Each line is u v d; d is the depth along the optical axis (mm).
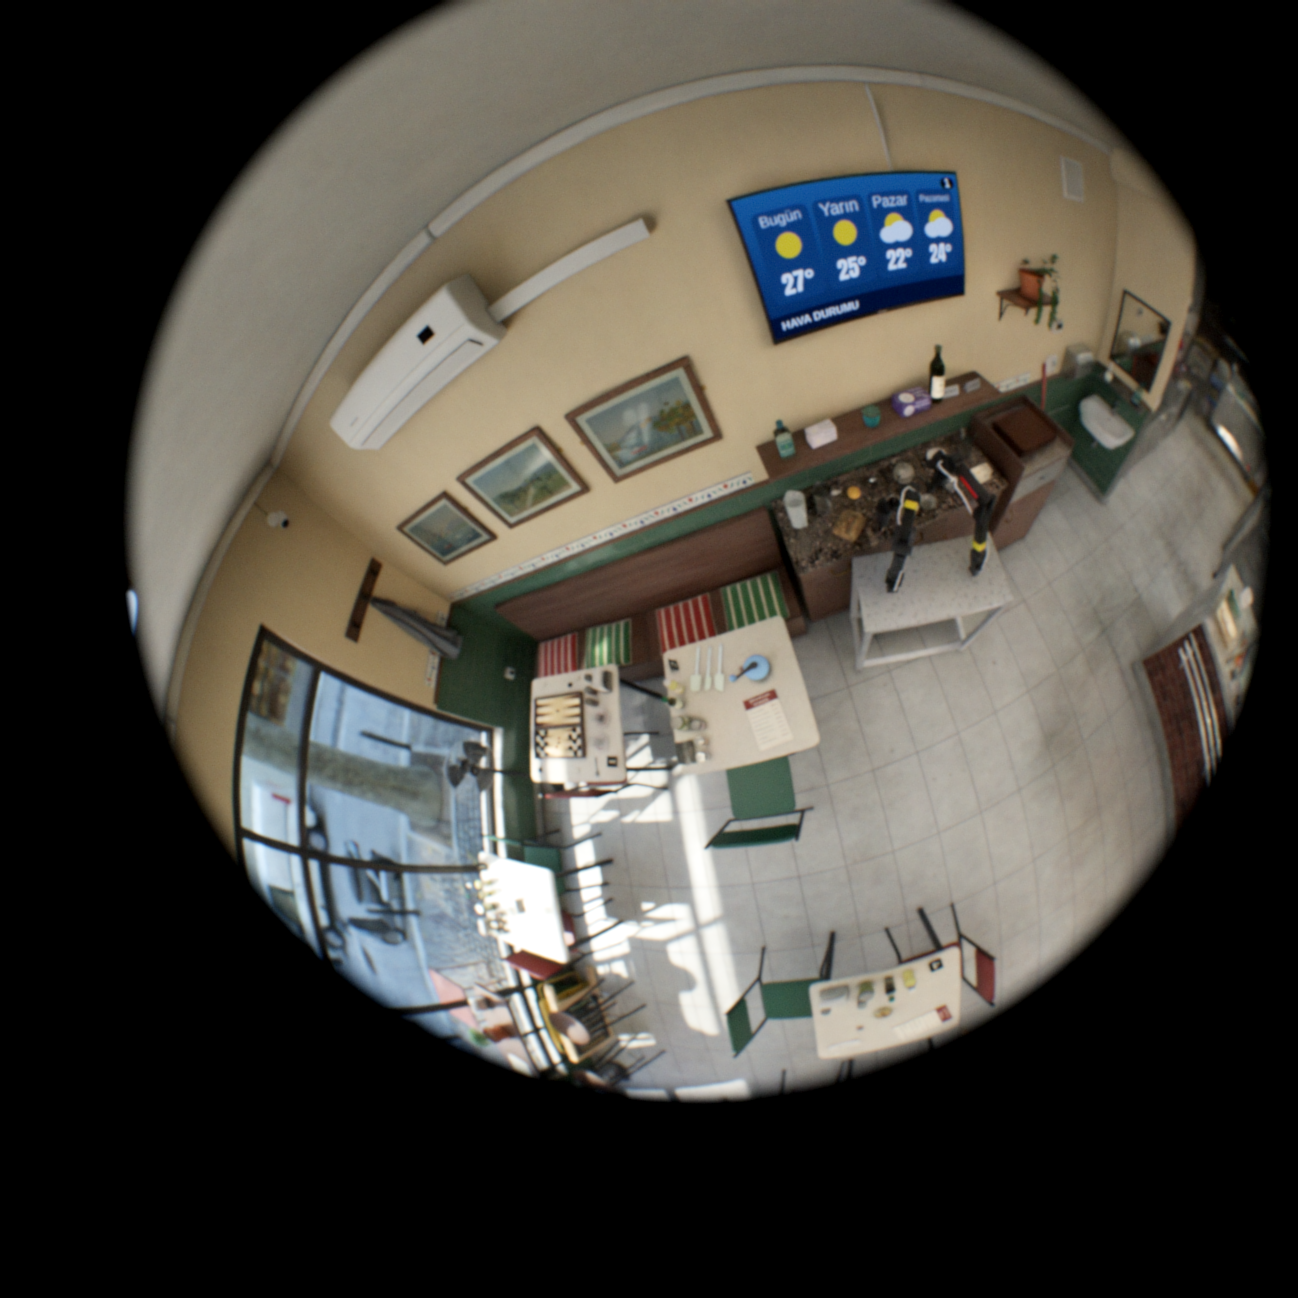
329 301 495
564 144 571
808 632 2367
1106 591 1391
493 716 2197
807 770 1799
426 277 785
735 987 832
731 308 1139
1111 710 950
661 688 2504
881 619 1408
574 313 1056
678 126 608
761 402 1473
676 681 1651
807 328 1145
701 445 1574
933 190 690
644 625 2404
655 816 1892
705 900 1394
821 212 809
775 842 1040
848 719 1903
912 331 1250
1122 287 712
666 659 1850
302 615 1035
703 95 506
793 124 607
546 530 1855
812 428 1471
